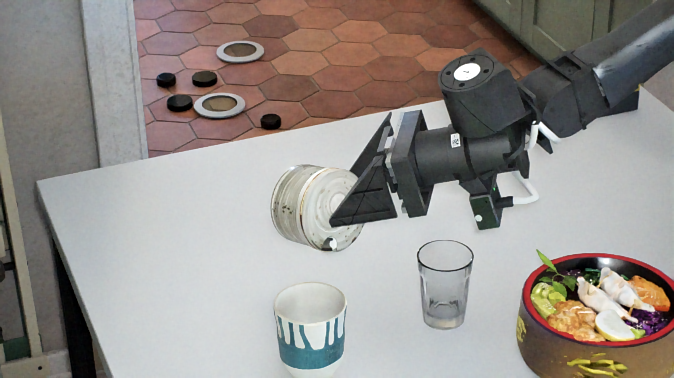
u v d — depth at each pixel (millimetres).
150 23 4441
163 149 3763
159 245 1852
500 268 1792
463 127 1414
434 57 4198
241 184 1979
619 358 1542
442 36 4320
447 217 1896
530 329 1592
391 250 1832
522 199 1479
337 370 1625
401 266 1800
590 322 1582
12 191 2462
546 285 1641
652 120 2112
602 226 1870
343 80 4083
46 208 1938
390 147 1450
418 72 4117
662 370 1571
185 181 1989
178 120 3898
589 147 2048
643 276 1666
